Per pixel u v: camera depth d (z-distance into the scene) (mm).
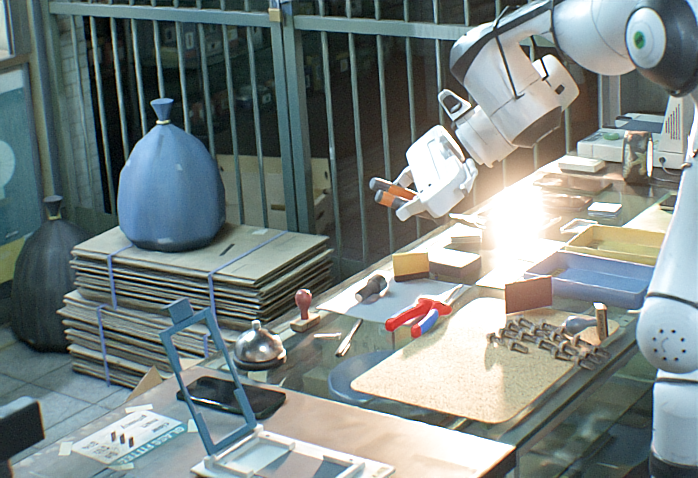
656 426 1706
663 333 1567
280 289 3976
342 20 4061
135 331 4159
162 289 4072
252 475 1795
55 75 4861
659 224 2650
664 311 1572
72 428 4021
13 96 4820
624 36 1611
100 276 4205
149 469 1848
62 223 4597
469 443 1863
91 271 4240
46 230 4572
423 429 1914
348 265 4292
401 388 2040
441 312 2290
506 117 1932
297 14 4183
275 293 3958
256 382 2101
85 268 4223
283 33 4198
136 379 4233
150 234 4125
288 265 4019
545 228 2681
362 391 2040
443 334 2222
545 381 2025
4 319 4881
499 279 2441
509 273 2465
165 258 4099
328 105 4180
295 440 1885
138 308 4180
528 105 1920
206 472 1811
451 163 2024
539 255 2542
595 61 1757
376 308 2354
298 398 2037
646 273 2369
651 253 2499
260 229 4301
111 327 4212
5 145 4810
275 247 4131
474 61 1932
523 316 2234
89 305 4298
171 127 4167
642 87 3505
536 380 2031
